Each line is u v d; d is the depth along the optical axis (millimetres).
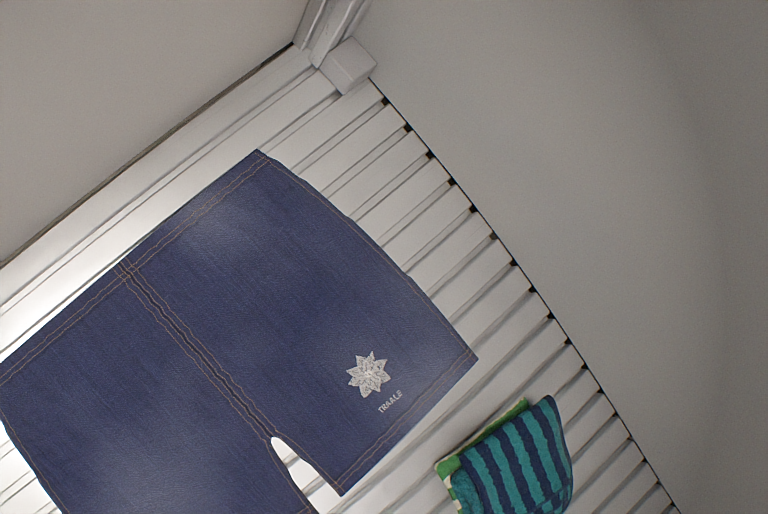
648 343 431
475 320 544
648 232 359
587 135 355
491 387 541
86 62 318
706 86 255
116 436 536
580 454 544
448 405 541
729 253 306
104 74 348
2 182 385
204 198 544
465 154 503
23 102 309
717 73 246
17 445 535
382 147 562
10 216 454
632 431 533
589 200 395
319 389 538
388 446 536
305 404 538
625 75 295
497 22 357
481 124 453
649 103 293
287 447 539
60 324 540
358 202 548
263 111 551
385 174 549
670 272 361
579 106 344
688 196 309
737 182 273
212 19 380
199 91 505
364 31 501
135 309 540
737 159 265
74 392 537
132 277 542
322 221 544
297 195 545
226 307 541
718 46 237
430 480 538
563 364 542
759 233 280
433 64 452
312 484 550
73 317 540
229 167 548
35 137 360
